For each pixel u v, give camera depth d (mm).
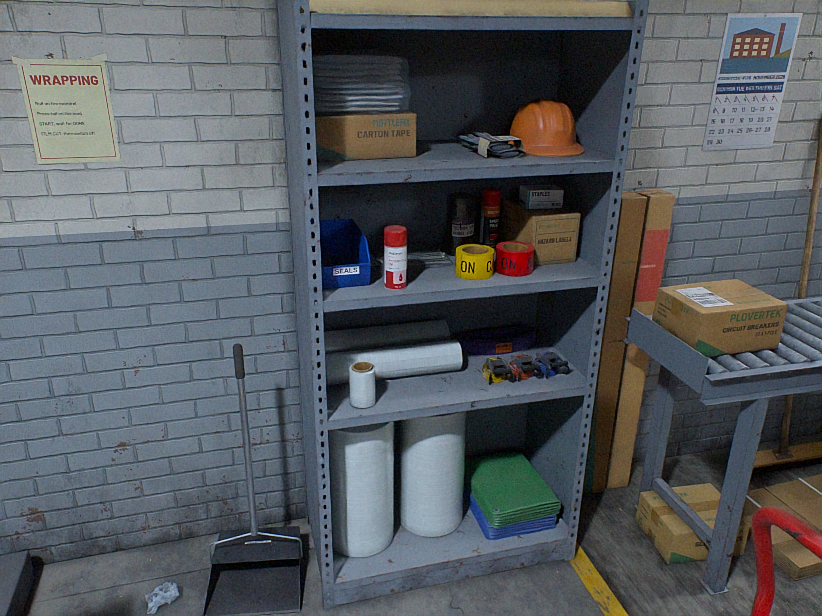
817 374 2134
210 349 2309
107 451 2350
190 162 2067
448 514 2417
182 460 2439
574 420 2378
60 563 2456
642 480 2715
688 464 3036
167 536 2541
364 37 2056
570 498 2466
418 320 2470
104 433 2323
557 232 2122
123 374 2262
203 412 2390
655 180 2522
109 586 2359
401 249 1895
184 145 2045
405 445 2342
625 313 2531
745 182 2631
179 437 2402
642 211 2384
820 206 2770
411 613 2260
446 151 2033
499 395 2150
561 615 2263
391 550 2382
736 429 2172
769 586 1122
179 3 1905
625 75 1901
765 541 1046
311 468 2280
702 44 2368
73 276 2103
